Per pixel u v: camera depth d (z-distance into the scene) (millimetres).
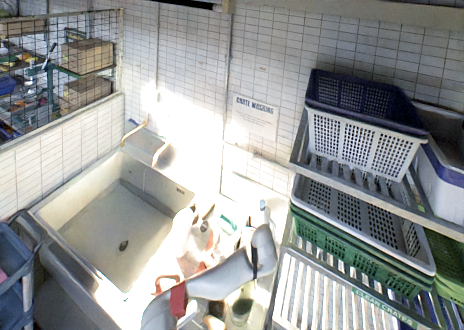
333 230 680
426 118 849
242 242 717
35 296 1192
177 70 1435
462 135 780
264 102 1197
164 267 975
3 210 1083
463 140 772
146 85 1562
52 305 1166
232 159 1307
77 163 1393
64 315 1136
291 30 1109
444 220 565
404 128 613
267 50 1169
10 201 1104
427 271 577
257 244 605
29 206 1181
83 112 1405
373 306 824
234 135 1290
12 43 2357
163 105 1508
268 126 1191
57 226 1241
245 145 1264
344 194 883
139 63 1577
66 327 1099
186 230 1001
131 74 1619
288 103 1141
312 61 1077
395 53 933
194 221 1109
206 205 1223
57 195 1236
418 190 647
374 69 969
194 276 550
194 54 1370
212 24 1300
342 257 705
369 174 687
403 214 585
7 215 1099
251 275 558
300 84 1109
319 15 1049
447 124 824
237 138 1283
